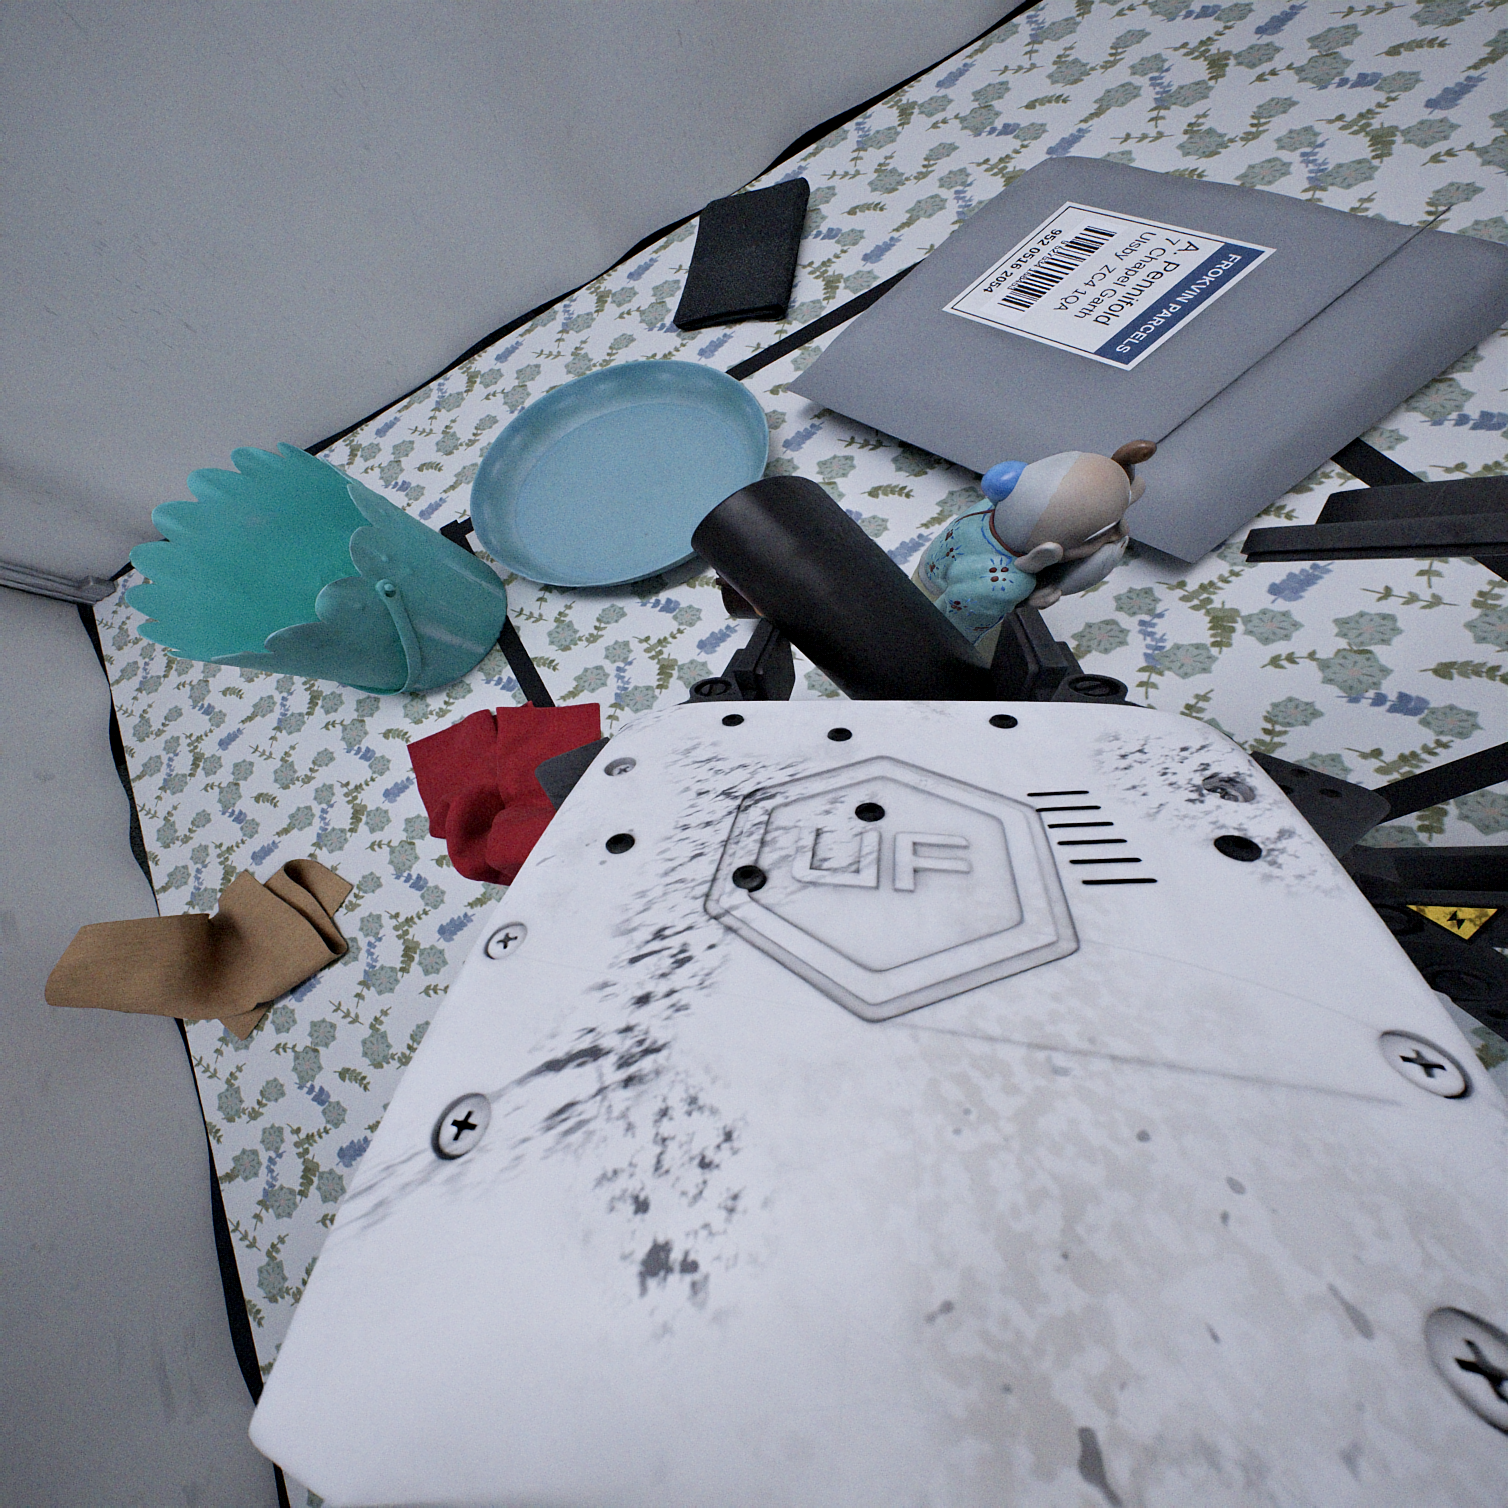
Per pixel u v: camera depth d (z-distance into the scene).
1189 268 0.250
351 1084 0.348
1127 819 0.057
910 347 0.288
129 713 0.485
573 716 0.358
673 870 0.059
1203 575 0.276
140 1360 0.303
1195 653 0.270
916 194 0.371
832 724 0.079
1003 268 0.276
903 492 0.329
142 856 0.881
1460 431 0.259
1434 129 0.290
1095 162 0.283
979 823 0.060
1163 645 0.275
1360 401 0.232
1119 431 0.249
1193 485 0.239
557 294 0.444
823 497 0.137
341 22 0.286
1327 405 0.231
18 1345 0.276
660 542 0.361
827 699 0.316
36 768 0.428
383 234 0.375
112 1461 0.278
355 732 0.408
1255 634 0.265
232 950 0.384
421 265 0.399
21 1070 0.327
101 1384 0.289
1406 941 0.100
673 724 0.086
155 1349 0.309
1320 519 0.087
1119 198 0.271
